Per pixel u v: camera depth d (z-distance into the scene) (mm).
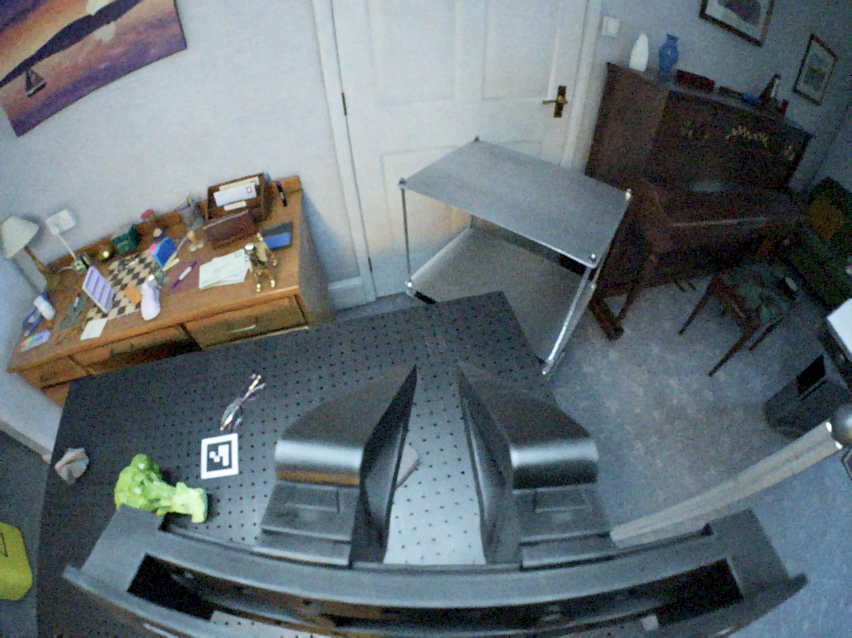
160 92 833
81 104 716
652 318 1803
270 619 62
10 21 329
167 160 1029
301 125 1117
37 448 1039
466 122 1270
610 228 849
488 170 1034
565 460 68
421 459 595
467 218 1658
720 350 1645
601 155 1374
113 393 667
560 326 1164
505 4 909
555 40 1044
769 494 1108
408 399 128
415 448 608
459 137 1317
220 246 1092
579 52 1082
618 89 1116
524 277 1312
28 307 1064
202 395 673
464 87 1150
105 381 688
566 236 822
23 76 499
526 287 1280
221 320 987
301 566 54
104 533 50
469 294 1262
